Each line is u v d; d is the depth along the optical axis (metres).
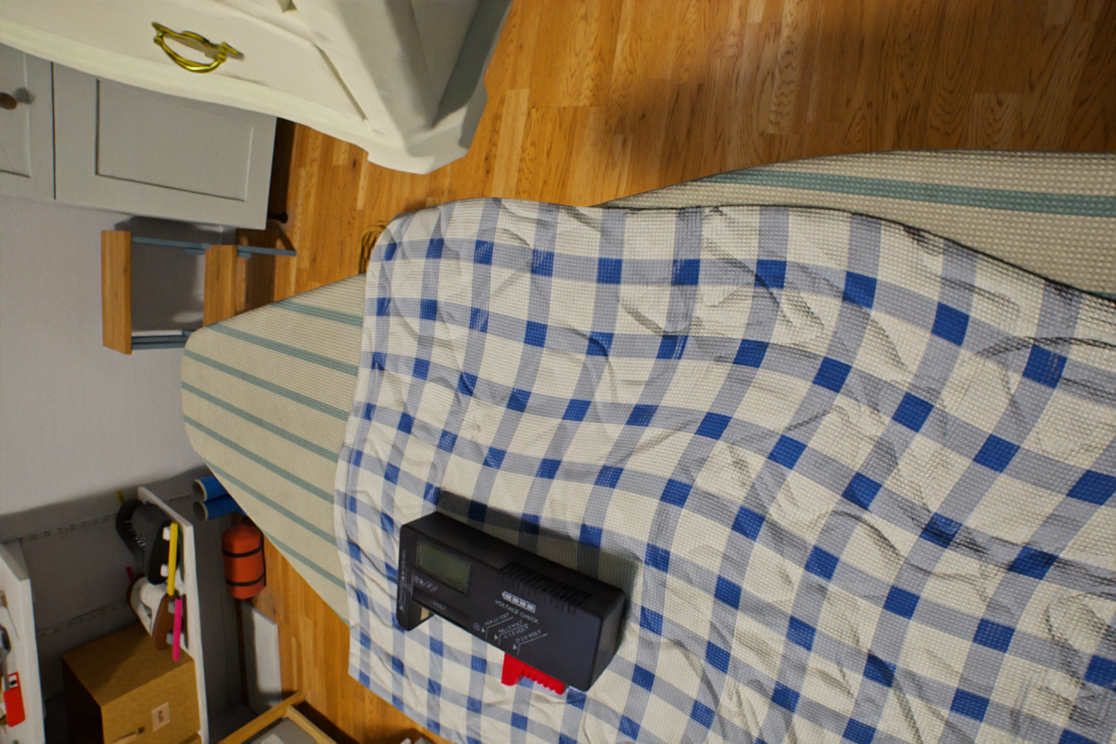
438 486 0.266
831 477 0.179
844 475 0.177
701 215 0.193
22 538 1.394
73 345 1.435
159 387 1.691
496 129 1.252
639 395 0.211
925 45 0.823
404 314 0.265
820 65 0.908
